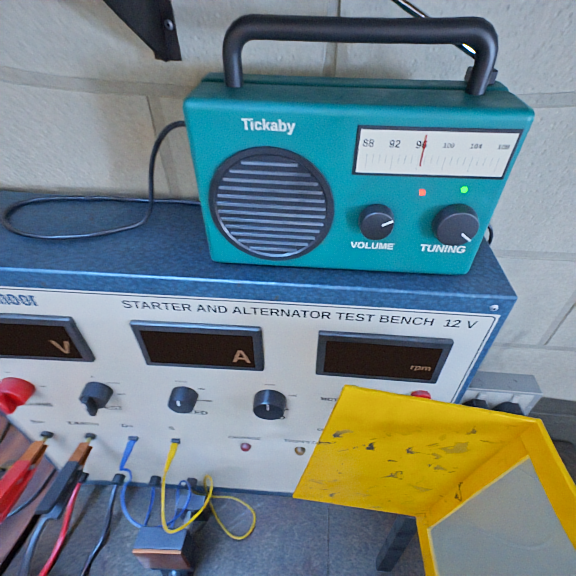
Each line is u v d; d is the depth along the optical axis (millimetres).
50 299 415
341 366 451
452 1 362
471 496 389
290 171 318
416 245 361
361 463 394
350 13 371
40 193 508
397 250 366
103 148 478
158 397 538
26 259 401
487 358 700
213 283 385
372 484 427
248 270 395
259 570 672
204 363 464
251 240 367
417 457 377
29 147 486
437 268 378
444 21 280
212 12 378
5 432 851
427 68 397
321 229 354
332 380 485
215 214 349
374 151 302
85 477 726
